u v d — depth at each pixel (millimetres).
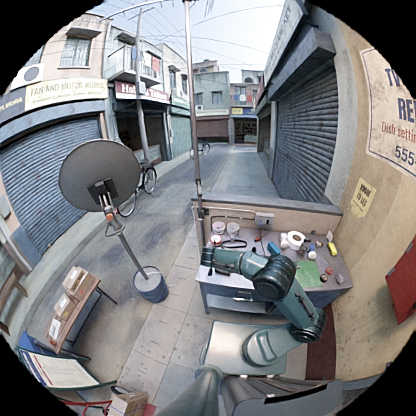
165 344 937
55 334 416
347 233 736
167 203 3179
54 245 1799
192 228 2392
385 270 288
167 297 1384
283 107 2444
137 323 1091
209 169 5278
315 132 1299
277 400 107
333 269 682
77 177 582
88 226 2332
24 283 836
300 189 1992
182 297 1388
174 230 2369
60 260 1514
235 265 336
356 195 644
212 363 282
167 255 1913
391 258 263
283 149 2909
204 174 4781
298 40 571
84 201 745
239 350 313
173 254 1927
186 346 933
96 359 607
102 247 2031
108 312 1134
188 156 7209
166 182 4366
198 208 1067
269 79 2082
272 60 1425
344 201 801
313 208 897
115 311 1164
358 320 349
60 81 772
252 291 724
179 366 755
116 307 1209
